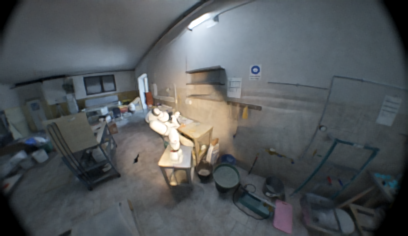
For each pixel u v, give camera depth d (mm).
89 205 490
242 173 1287
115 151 1515
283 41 622
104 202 621
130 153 1691
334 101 421
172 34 1757
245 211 710
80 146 642
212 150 1388
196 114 1873
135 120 3673
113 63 3414
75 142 593
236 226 566
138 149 1861
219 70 1257
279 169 936
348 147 321
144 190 969
